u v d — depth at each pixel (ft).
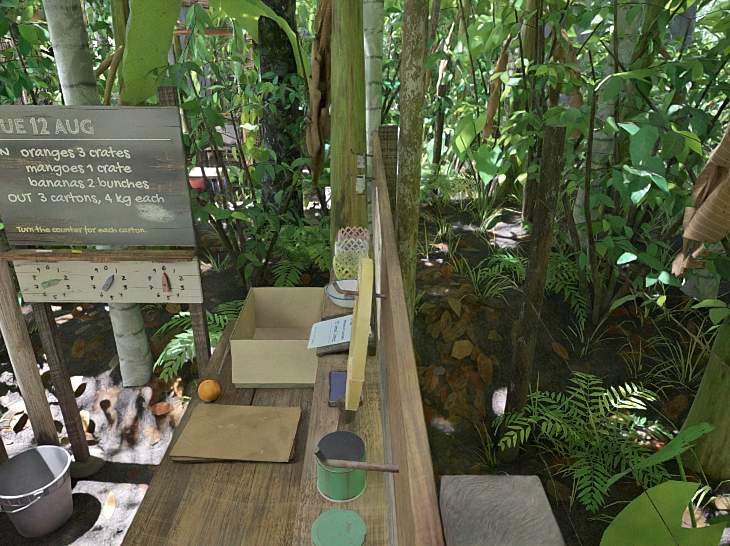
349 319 3.971
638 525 4.306
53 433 7.367
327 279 10.898
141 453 8.049
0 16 7.489
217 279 11.192
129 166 5.935
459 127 14.056
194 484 3.996
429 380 8.793
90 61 6.970
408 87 5.433
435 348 9.111
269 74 10.818
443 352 9.060
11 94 10.255
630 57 9.885
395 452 1.556
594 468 7.301
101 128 5.764
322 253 10.086
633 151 5.302
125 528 6.812
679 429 7.427
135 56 8.885
